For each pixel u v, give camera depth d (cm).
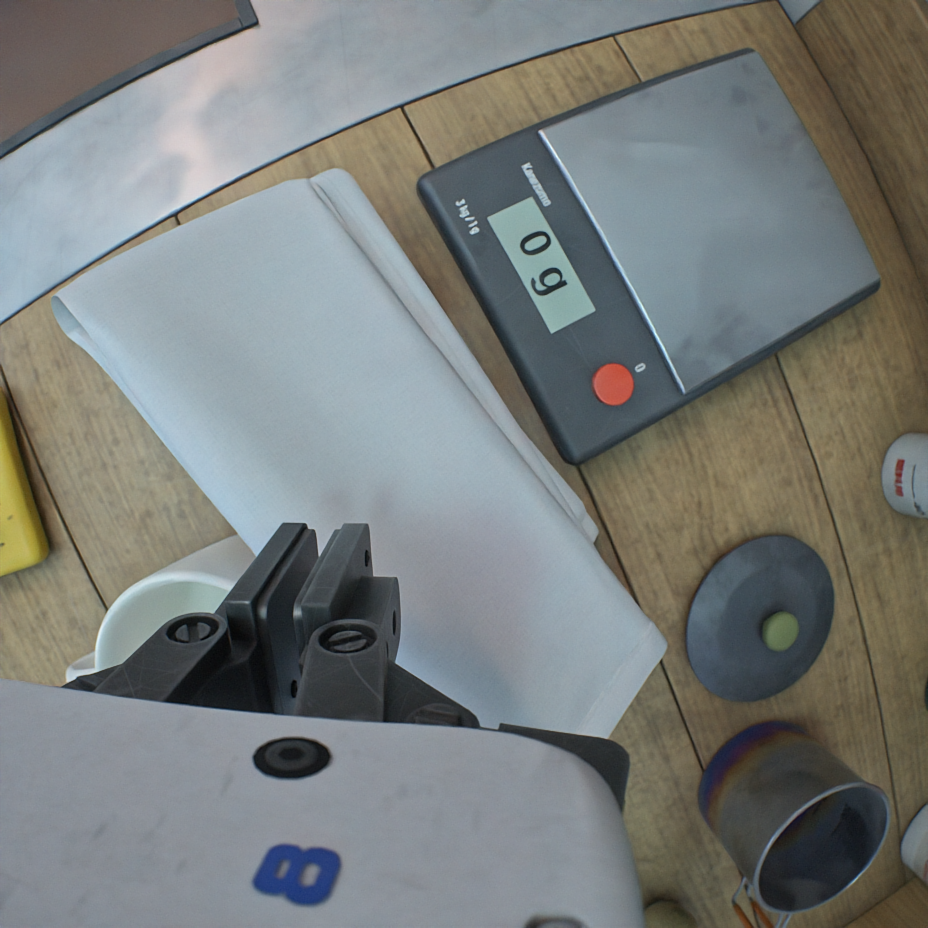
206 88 27.5
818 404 30.7
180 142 27.7
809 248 27.4
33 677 29.2
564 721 20.9
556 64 28.5
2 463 26.4
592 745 8.6
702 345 27.4
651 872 32.3
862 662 32.1
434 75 28.2
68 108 26.7
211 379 18.6
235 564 22.1
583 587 23.0
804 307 27.6
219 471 18.0
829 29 26.5
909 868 34.1
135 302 18.2
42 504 28.6
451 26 28.0
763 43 29.0
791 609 30.3
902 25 21.9
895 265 30.4
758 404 30.5
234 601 10.8
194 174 27.9
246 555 23.9
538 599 22.3
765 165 27.0
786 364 30.4
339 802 5.6
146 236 28.0
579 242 27.2
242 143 27.9
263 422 19.1
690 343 27.4
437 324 25.7
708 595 30.2
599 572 23.5
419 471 21.7
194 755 6.2
